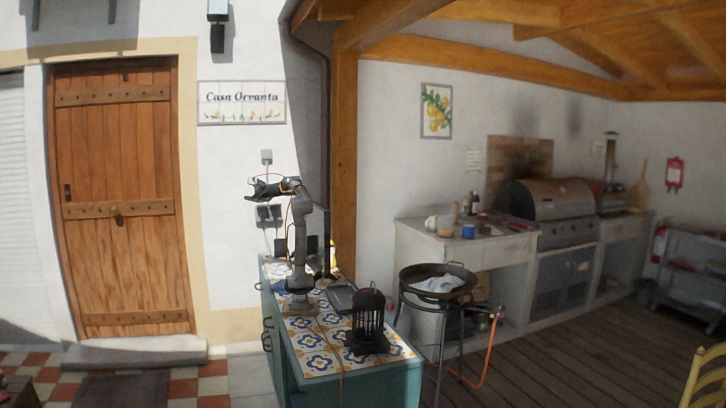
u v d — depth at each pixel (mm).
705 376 867
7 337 2031
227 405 1865
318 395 1019
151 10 1973
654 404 1580
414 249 2529
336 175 2367
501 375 2134
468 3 2073
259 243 2490
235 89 2247
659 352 2079
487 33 2786
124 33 1946
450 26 2664
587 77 2986
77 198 2089
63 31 1799
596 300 2903
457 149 2872
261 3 2195
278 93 2342
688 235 2362
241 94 2265
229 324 2514
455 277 1879
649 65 2807
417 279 1881
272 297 1581
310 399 1013
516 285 2571
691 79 2708
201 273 2387
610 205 2865
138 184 2220
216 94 2213
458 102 2802
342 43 2120
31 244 2032
